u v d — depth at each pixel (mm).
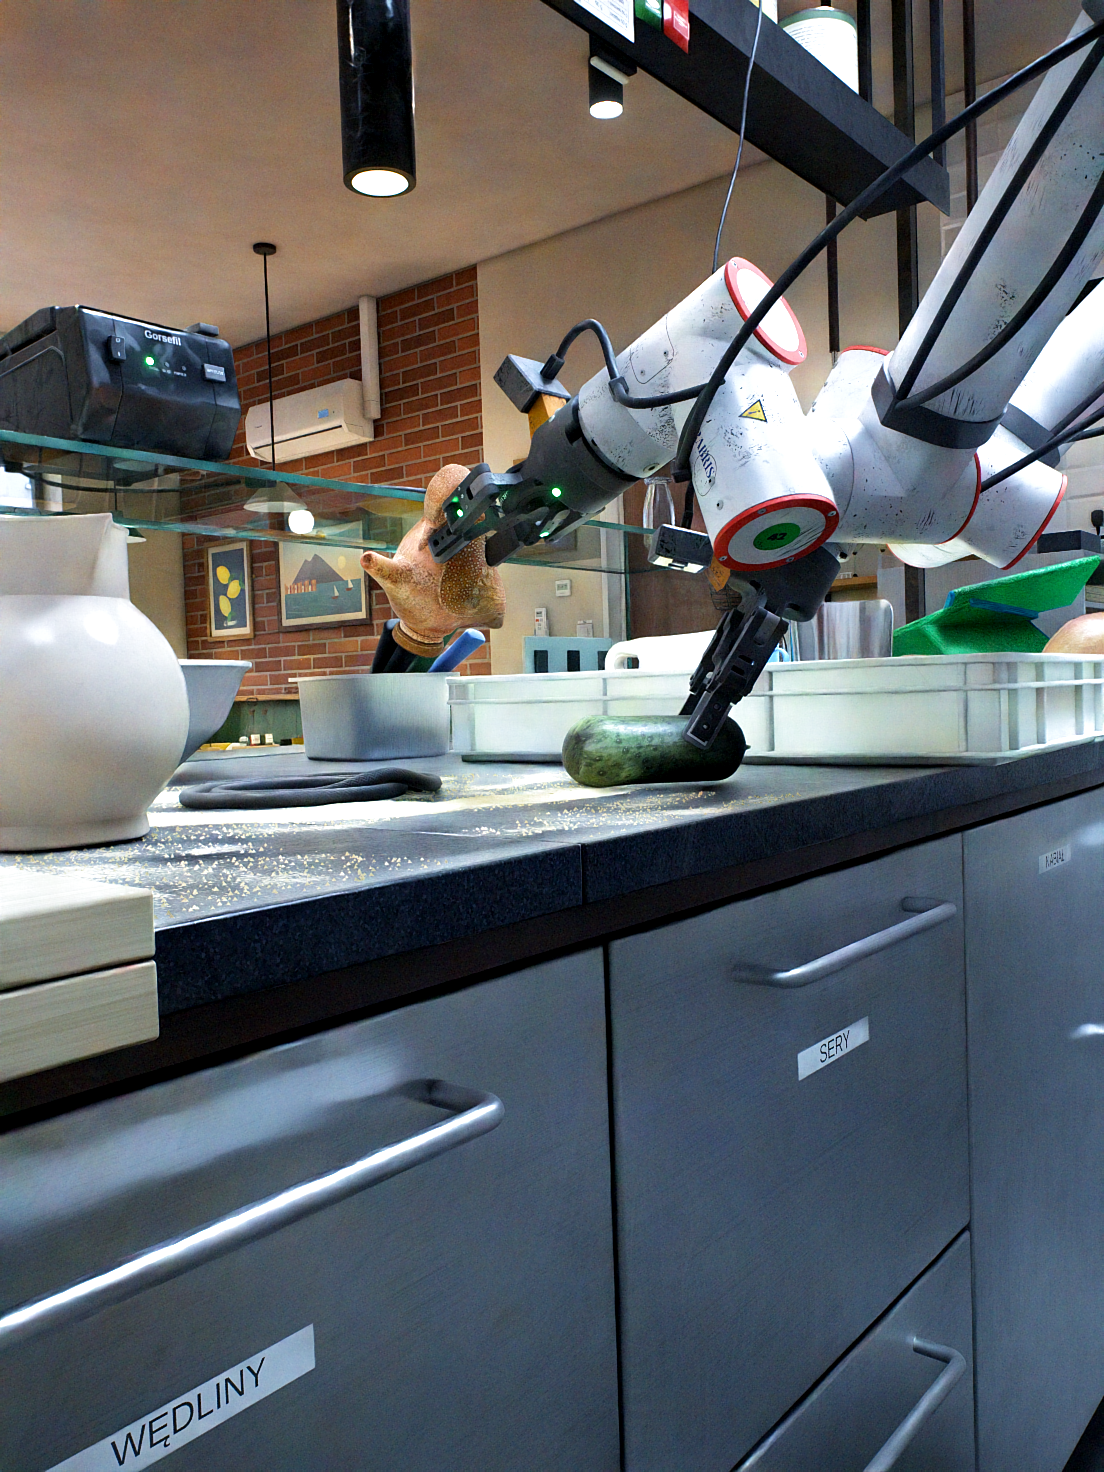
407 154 1576
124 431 1029
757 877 706
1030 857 1164
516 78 3834
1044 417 929
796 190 4422
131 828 617
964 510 766
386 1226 497
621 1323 632
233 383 1100
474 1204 539
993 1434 1076
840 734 1019
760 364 728
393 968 476
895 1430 905
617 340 4977
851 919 848
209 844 599
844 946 839
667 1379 662
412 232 5076
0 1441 370
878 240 4228
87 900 320
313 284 5670
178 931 386
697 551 846
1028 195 615
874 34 3645
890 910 901
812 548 747
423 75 3796
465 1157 535
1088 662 1187
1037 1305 1176
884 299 4225
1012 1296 1118
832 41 1984
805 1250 791
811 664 1022
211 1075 430
